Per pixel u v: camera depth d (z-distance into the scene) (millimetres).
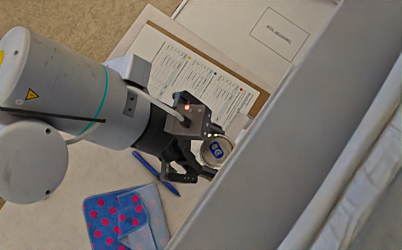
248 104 1091
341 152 262
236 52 1509
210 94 1093
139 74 637
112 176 1076
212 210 259
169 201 1070
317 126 264
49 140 564
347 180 239
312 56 268
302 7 1526
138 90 617
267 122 264
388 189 229
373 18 271
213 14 1522
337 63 268
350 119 264
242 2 1527
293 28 1518
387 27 270
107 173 1077
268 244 257
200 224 258
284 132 263
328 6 1526
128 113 619
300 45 1512
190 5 1525
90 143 1084
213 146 786
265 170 261
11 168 541
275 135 263
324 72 267
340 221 230
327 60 268
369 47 269
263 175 261
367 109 265
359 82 267
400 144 232
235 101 1092
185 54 1104
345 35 270
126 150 1083
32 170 557
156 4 2052
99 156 1081
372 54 268
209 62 1102
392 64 268
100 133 614
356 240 246
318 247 231
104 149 1083
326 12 1524
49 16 2047
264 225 258
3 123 552
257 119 607
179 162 749
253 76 1102
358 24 270
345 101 265
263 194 260
